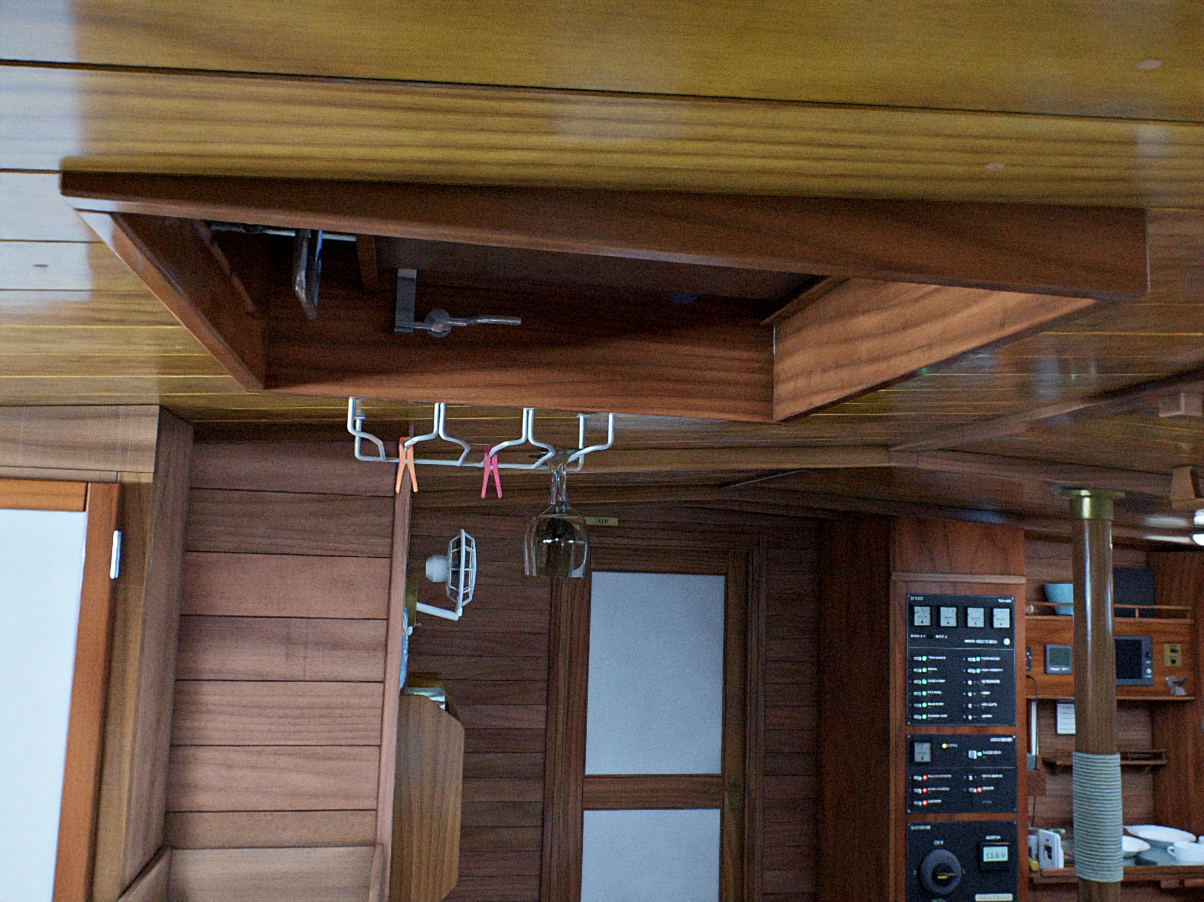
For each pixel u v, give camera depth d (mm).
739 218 569
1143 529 3456
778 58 411
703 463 1993
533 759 3787
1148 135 505
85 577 1173
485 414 1417
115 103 430
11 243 607
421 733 1865
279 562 1436
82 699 1159
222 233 813
